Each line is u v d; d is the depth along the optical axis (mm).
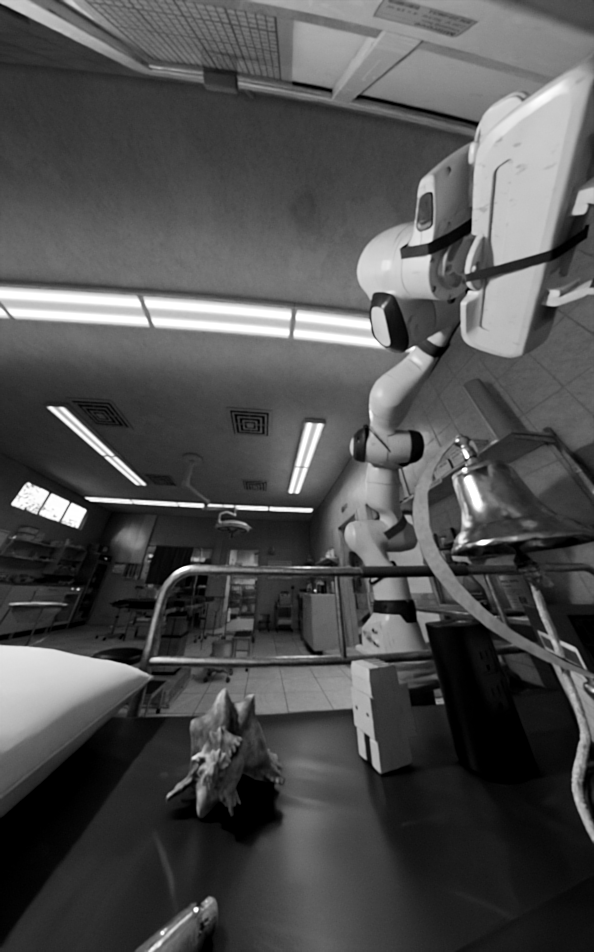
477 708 221
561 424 987
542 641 262
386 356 2164
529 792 181
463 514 204
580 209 138
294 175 1175
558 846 140
